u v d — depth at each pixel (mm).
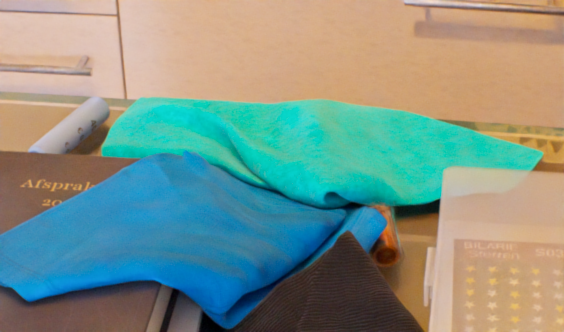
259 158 965
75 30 1846
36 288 794
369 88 1824
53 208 875
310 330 827
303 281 868
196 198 881
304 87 1839
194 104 1061
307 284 866
